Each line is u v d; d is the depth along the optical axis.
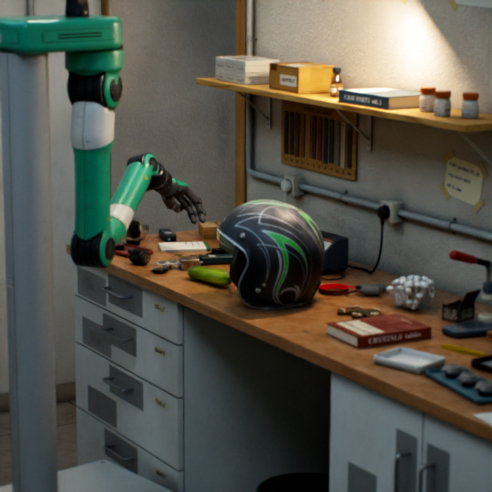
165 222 5.845
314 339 3.472
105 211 3.810
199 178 5.888
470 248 3.861
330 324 3.504
